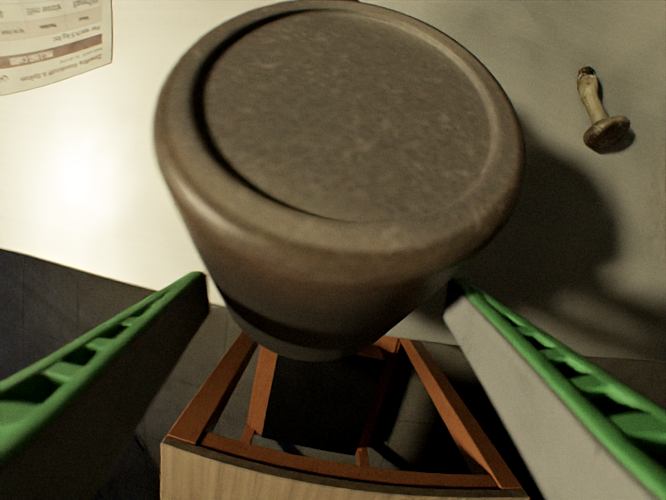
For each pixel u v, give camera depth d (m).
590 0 0.207
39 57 0.202
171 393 1.139
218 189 0.054
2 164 0.210
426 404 1.157
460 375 1.150
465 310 0.084
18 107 0.206
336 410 0.889
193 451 0.284
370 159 0.062
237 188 0.055
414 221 0.056
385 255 0.053
